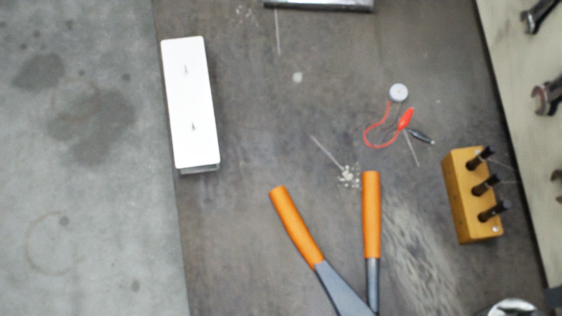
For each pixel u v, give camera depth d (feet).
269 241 3.052
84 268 5.783
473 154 3.059
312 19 3.359
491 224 2.979
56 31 6.333
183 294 5.786
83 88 6.206
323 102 3.247
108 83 6.236
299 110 3.228
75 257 5.801
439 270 3.074
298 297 2.995
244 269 3.010
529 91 2.868
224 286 2.984
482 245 3.120
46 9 6.384
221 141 3.159
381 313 3.004
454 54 3.366
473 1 3.453
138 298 5.750
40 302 5.683
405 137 3.231
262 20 3.338
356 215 3.113
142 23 6.419
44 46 6.285
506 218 3.162
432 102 3.289
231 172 3.123
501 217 3.162
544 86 2.681
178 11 3.317
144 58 6.327
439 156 3.219
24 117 6.093
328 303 2.998
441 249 3.100
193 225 3.045
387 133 3.226
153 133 6.142
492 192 3.018
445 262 3.086
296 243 3.000
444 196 3.168
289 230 3.002
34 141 6.042
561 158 2.684
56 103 6.149
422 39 3.375
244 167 3.134
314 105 3.240
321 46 3.324
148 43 6.370
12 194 5.903
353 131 3.220
